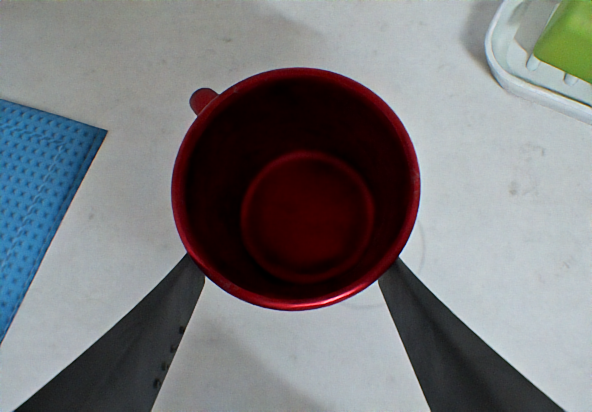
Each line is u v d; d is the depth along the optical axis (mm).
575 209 205
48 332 218
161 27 253
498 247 205
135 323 96
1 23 265
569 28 185
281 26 245
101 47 254
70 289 222
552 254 201
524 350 193
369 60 234
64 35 259
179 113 239
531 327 195
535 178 210
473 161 215
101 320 216
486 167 214
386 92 229
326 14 244
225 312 211
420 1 239
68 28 260
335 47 238
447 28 234
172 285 119
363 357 200
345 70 234
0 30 264
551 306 196
